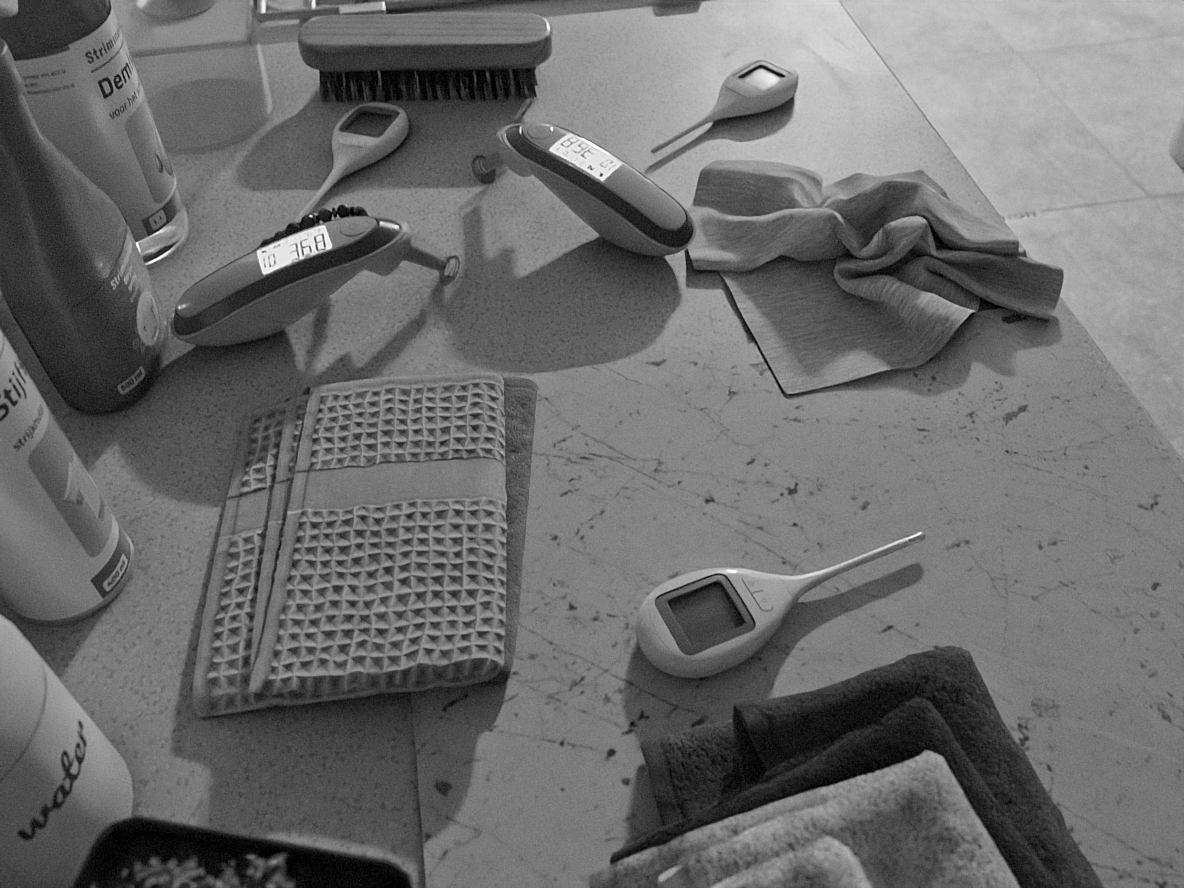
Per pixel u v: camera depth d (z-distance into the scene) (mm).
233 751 410
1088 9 2688
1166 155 2243
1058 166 2219
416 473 476
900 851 330
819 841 316
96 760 361
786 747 386
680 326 573
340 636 422
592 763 403
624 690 423
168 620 451
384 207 649
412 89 727
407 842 386
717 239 614
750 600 433
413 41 702
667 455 507
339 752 409
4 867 333
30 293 469
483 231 632
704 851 349
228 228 636
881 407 527
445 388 512
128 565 465
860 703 390
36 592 430
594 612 448
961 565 463
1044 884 340
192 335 541
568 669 430
